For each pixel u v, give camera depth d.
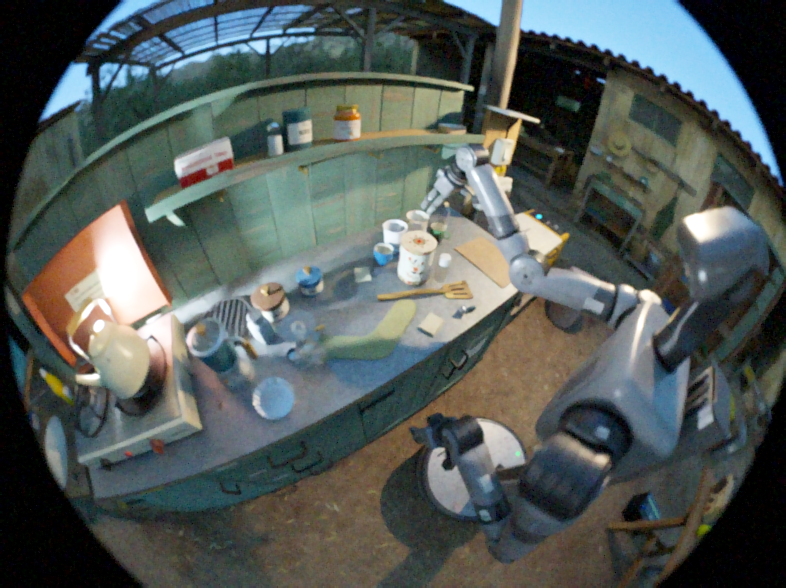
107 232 0.294
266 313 0.595
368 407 0.652
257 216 0.658
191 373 0.470
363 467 1.057
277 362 0.554
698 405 0.132
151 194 0.386
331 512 0.853
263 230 0.700
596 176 2.655
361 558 0.679
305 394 0.509
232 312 0.615
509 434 0.988
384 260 0.798
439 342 0.642
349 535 0.771
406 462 1.095
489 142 0.893
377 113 0.670
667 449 0.123
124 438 0.228
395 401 0.818
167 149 0.356
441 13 1.824
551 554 0.602
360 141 0.567
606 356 0.285
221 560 0.445
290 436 0.452
